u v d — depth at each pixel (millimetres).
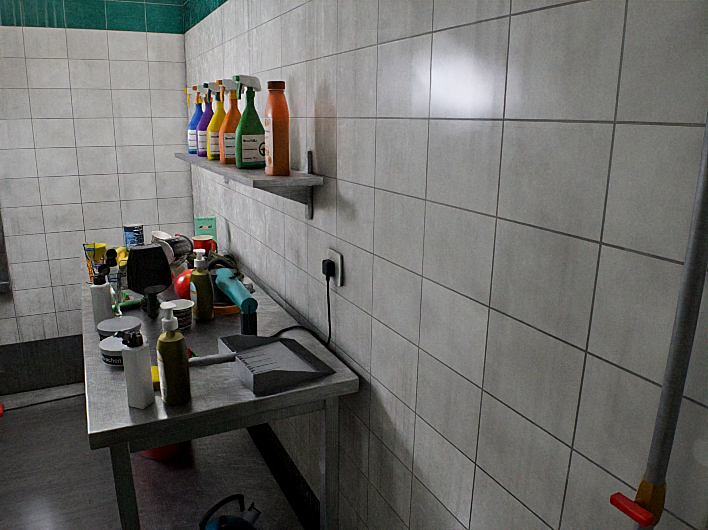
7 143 2696
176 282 1783
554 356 780
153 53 2905
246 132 1592
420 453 1148
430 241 1033
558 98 723
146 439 1147
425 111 1002
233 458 2056
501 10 798
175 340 1134
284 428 2013
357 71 1220
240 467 2002
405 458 1209
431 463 1112
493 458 928
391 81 1096
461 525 1036
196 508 1780
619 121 644
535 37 746
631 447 674
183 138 3082
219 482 1915
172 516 1739
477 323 932
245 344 1452
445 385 1038
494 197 860
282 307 1878
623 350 673
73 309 3029
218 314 1708
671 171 591
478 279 917
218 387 1247
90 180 2915
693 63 554
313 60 1430
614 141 653
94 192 2938
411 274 1107
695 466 598
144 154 3009
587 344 724
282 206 1768
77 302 3030
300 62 1510
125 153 2963
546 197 762
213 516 1745
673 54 573
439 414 1067
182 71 2994
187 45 2895
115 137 2921
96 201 2953
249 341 1456
